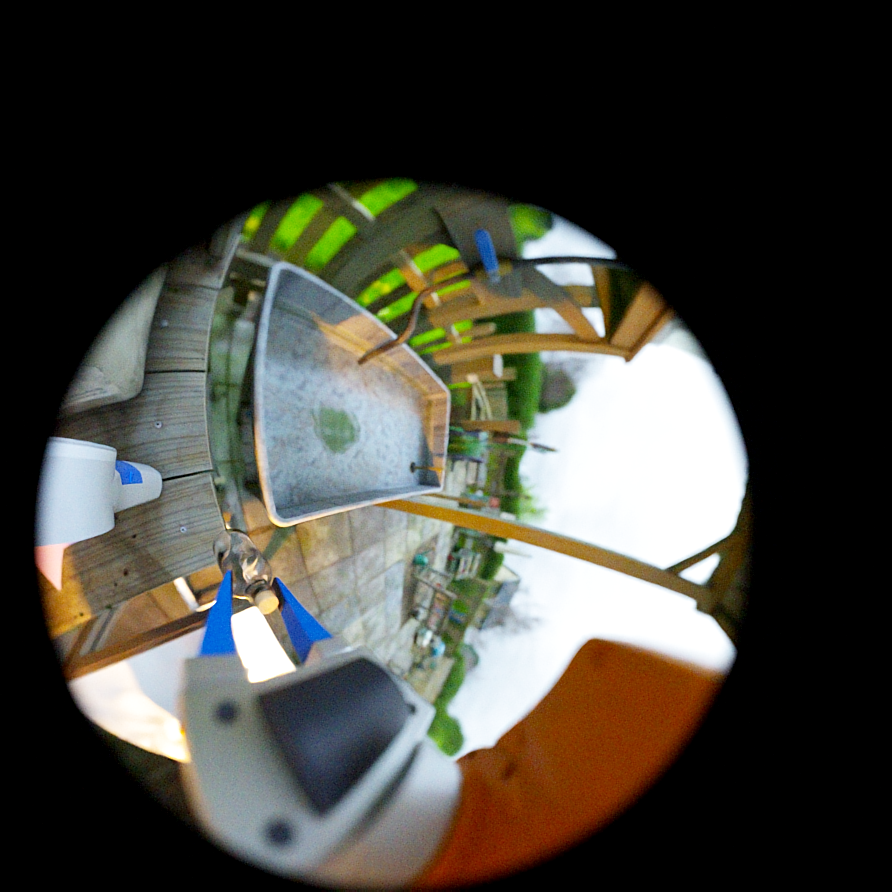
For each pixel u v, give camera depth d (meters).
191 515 0.115
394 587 2.446
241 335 0.322
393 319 0.523
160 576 0.090
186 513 0.110
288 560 1.011
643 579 0.252
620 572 0.320
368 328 0.211
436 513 0.795
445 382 0.663
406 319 0.520
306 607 1.225
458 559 4.816
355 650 0.068
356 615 1.846
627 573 0.299
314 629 0.081
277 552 0.932
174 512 0.098
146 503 0.070
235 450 0.573
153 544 0.082
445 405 0.548
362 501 0.350
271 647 0.232
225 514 0.622
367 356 0.281
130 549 0.059
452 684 6.581
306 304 0.124
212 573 0.612
